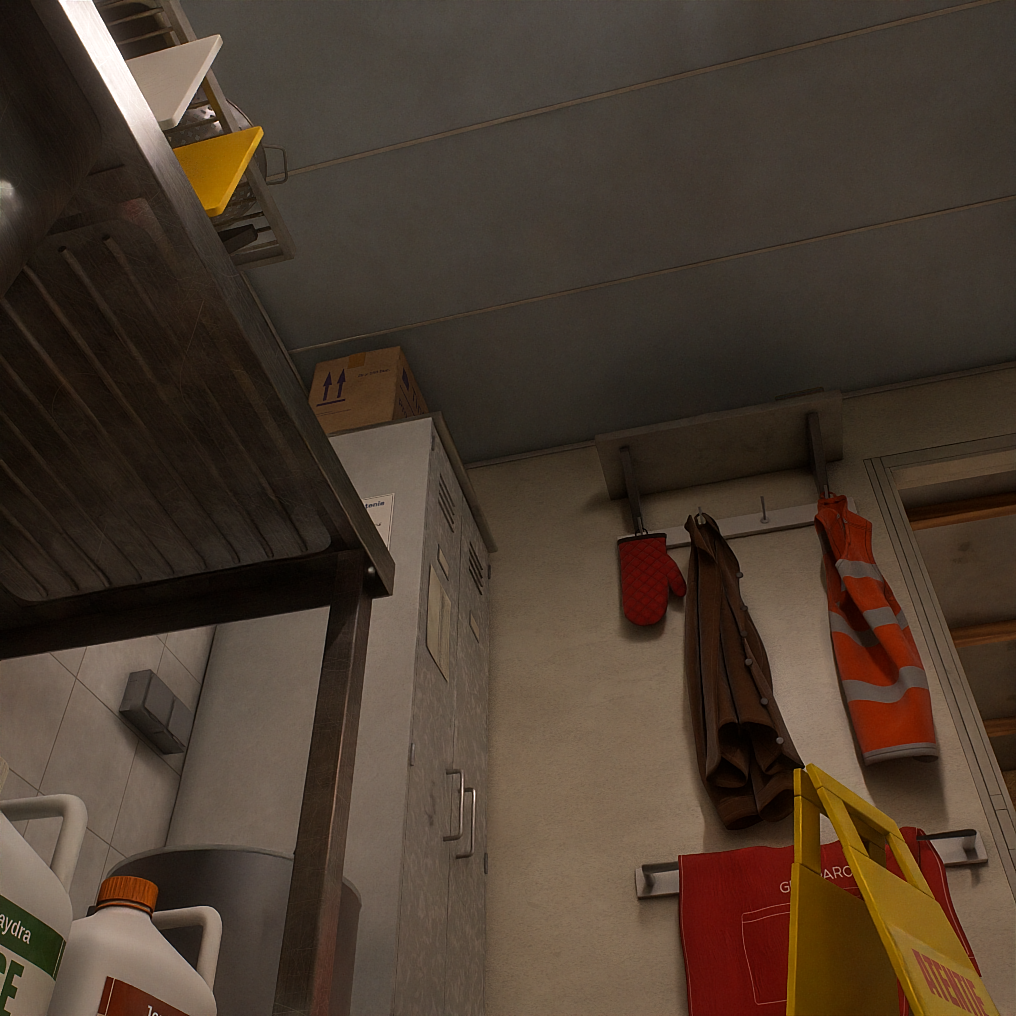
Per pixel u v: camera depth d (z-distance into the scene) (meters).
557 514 2.863
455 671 2.195
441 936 1.786
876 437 2.755
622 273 2.582
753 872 1.949
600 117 2.270
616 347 2.761
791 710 2.280
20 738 1.469
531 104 2.246
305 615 2.063
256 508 1.165
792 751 2.070
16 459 1.102
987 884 1.934
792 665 2.356
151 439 1.076
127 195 0.868
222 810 1.799
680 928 1.936
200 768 1.873
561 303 2.650
